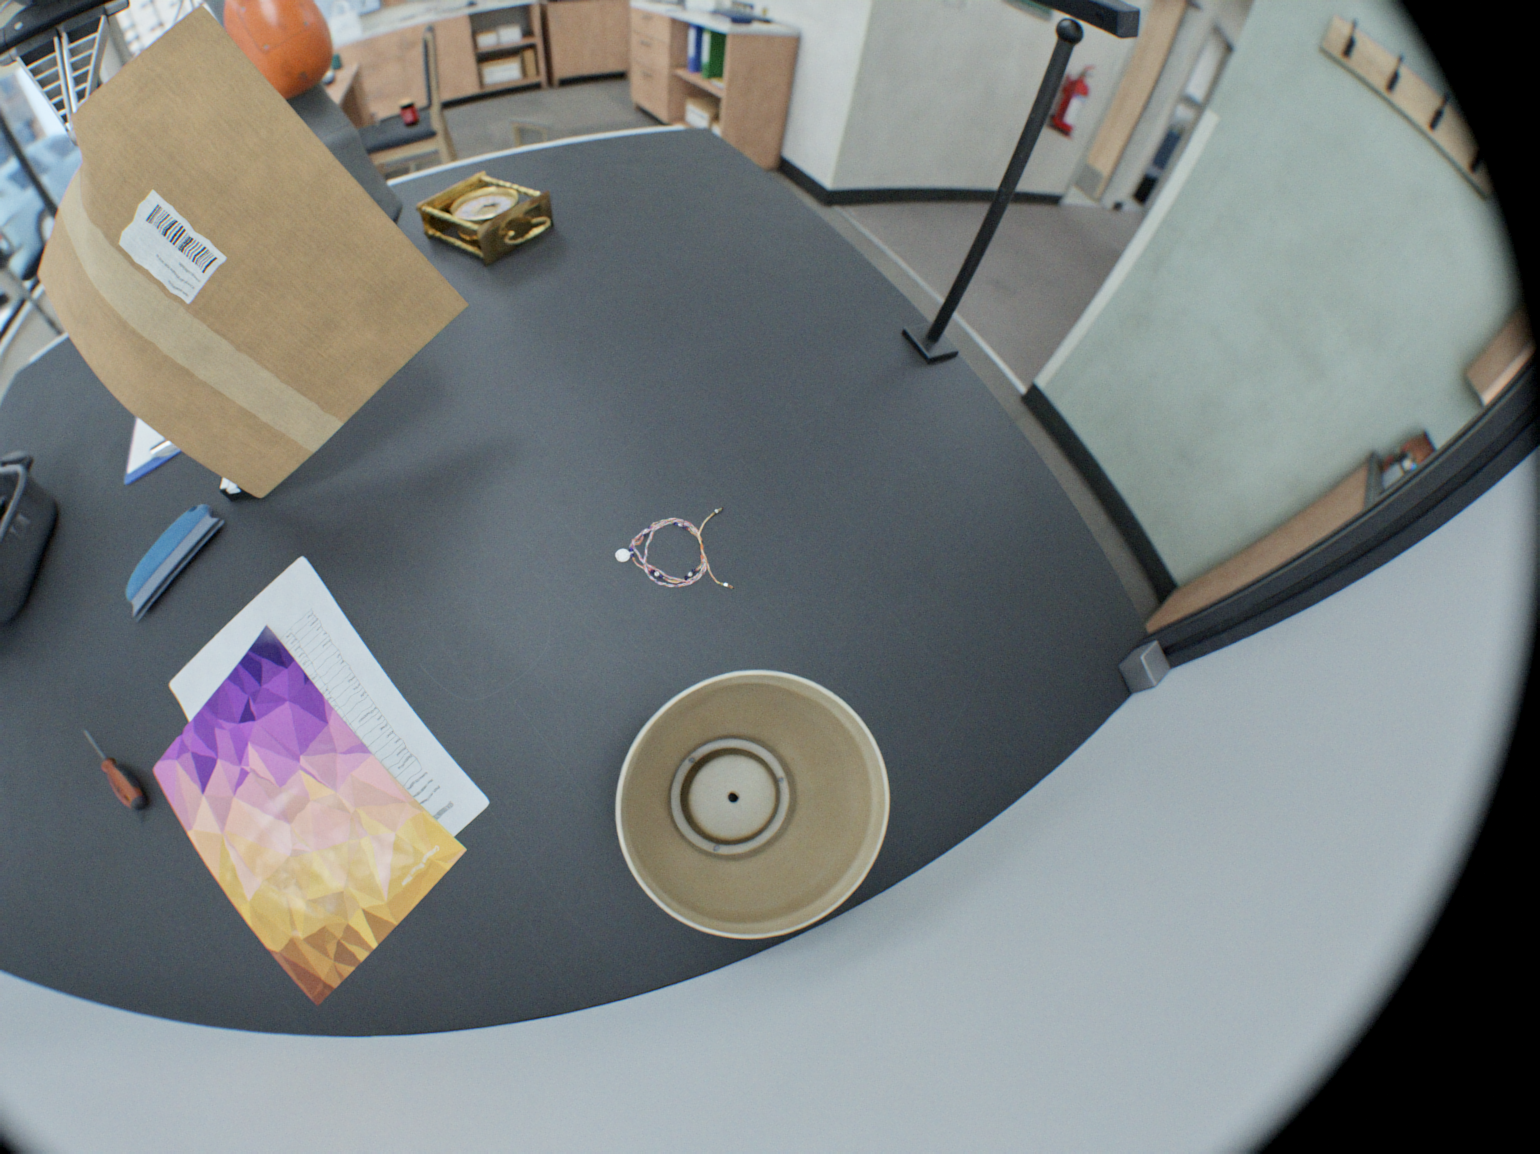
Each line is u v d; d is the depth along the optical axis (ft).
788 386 1.805
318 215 0.996
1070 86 5.560
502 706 1.238
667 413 1.737
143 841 0.909
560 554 1.467
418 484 1.596
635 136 3.121
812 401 1.768
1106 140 8.184
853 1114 0.286
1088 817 0.700
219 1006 0.677
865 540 1.478
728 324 1.983
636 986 0.860
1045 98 0.950
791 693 0.996
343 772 1.115
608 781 1.141
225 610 1.346
